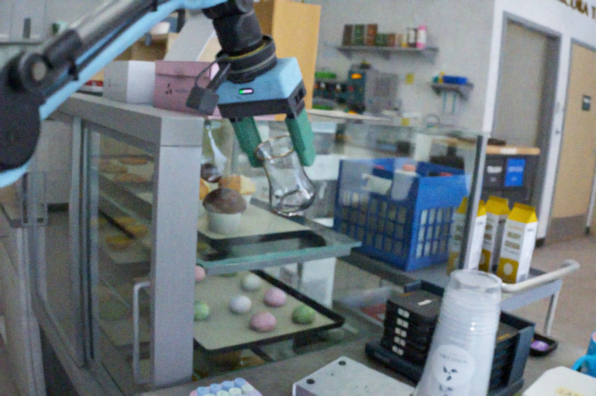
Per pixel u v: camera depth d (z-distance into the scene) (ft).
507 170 12.605
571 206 18.658
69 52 1.064
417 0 15.836
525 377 2.899
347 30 17.697
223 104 2.143
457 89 14.933
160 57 6.825
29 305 5.316
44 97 1.138
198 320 3.438
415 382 2.822
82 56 1.246
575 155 18.091
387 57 16.822
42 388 5.544
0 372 7.377
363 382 2.566
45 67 1.024
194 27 3.651
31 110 1.057
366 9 17.565
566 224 18.678
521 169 12.996
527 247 5.010
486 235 5.309
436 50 15.379
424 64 15.815
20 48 17.207
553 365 3.046
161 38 5.880
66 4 17.793
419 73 15.990
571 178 18.218
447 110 14.980
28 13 15.905
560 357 3.153
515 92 17.730
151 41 6.497
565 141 17.412
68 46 1.057
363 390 2.501
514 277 5.025
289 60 2.053
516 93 17.702
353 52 18.176
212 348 3.097
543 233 17.692
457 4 14.690
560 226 18.390
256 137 2.321
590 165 19.072
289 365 2.920
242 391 2.495
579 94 17.503
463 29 14.607
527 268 5.109
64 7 17.777
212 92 1.878
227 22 1.927
